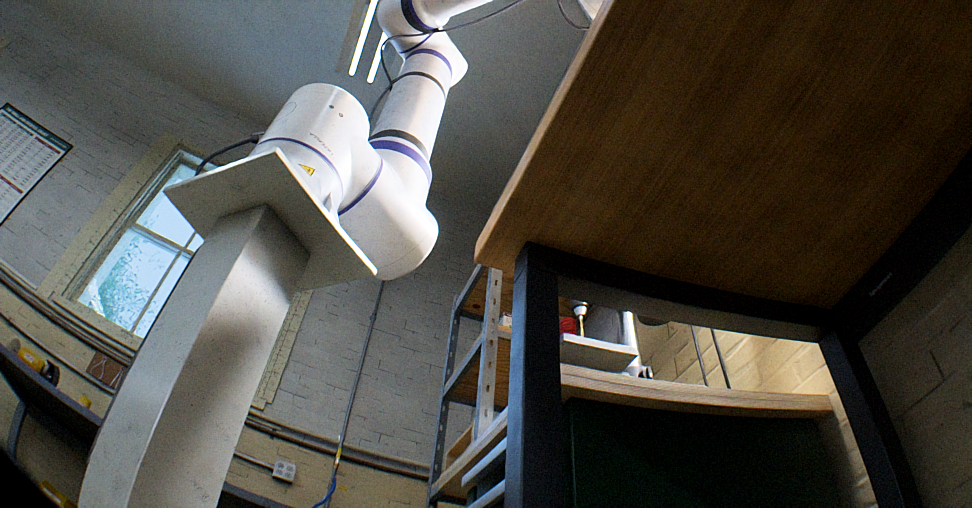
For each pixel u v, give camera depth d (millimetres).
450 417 2649
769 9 642
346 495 1980
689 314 785
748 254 803
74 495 1044
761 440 736
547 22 3769
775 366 1010
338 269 686
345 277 692
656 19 645
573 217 762
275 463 1969
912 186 762
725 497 616
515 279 749
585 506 559
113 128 3257
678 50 661
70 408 1188
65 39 3653
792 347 996
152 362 416
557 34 3803
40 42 3455
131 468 279
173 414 360
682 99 688
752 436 741
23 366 1163
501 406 1649
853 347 791
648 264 804
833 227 788
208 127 3768
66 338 1871
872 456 592
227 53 3860
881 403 675
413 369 2847
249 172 623
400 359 2873
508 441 515
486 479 809
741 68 672
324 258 678
